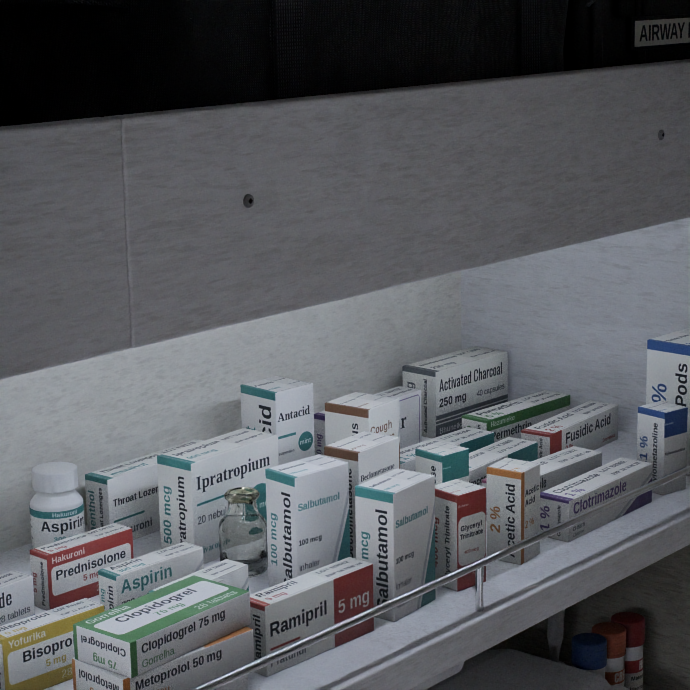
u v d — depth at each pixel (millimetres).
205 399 1459
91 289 852
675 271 1553
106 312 862
